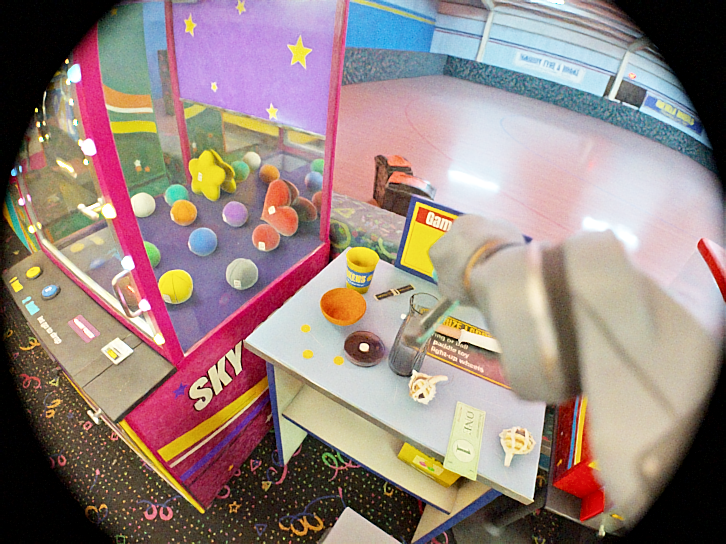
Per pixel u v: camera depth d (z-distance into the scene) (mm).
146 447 708
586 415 726
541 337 129
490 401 712
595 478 640
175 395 748
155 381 673
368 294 933
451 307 279
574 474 664
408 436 629
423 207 892
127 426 629
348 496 1280
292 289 1084
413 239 962
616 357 112
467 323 896
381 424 652
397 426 641
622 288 114
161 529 1059
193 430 871
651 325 109
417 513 1258
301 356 739
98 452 1218
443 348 814
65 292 816
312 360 734
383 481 1346
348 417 1069
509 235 259
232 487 1236
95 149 396
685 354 97
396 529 1202
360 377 718
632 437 95
